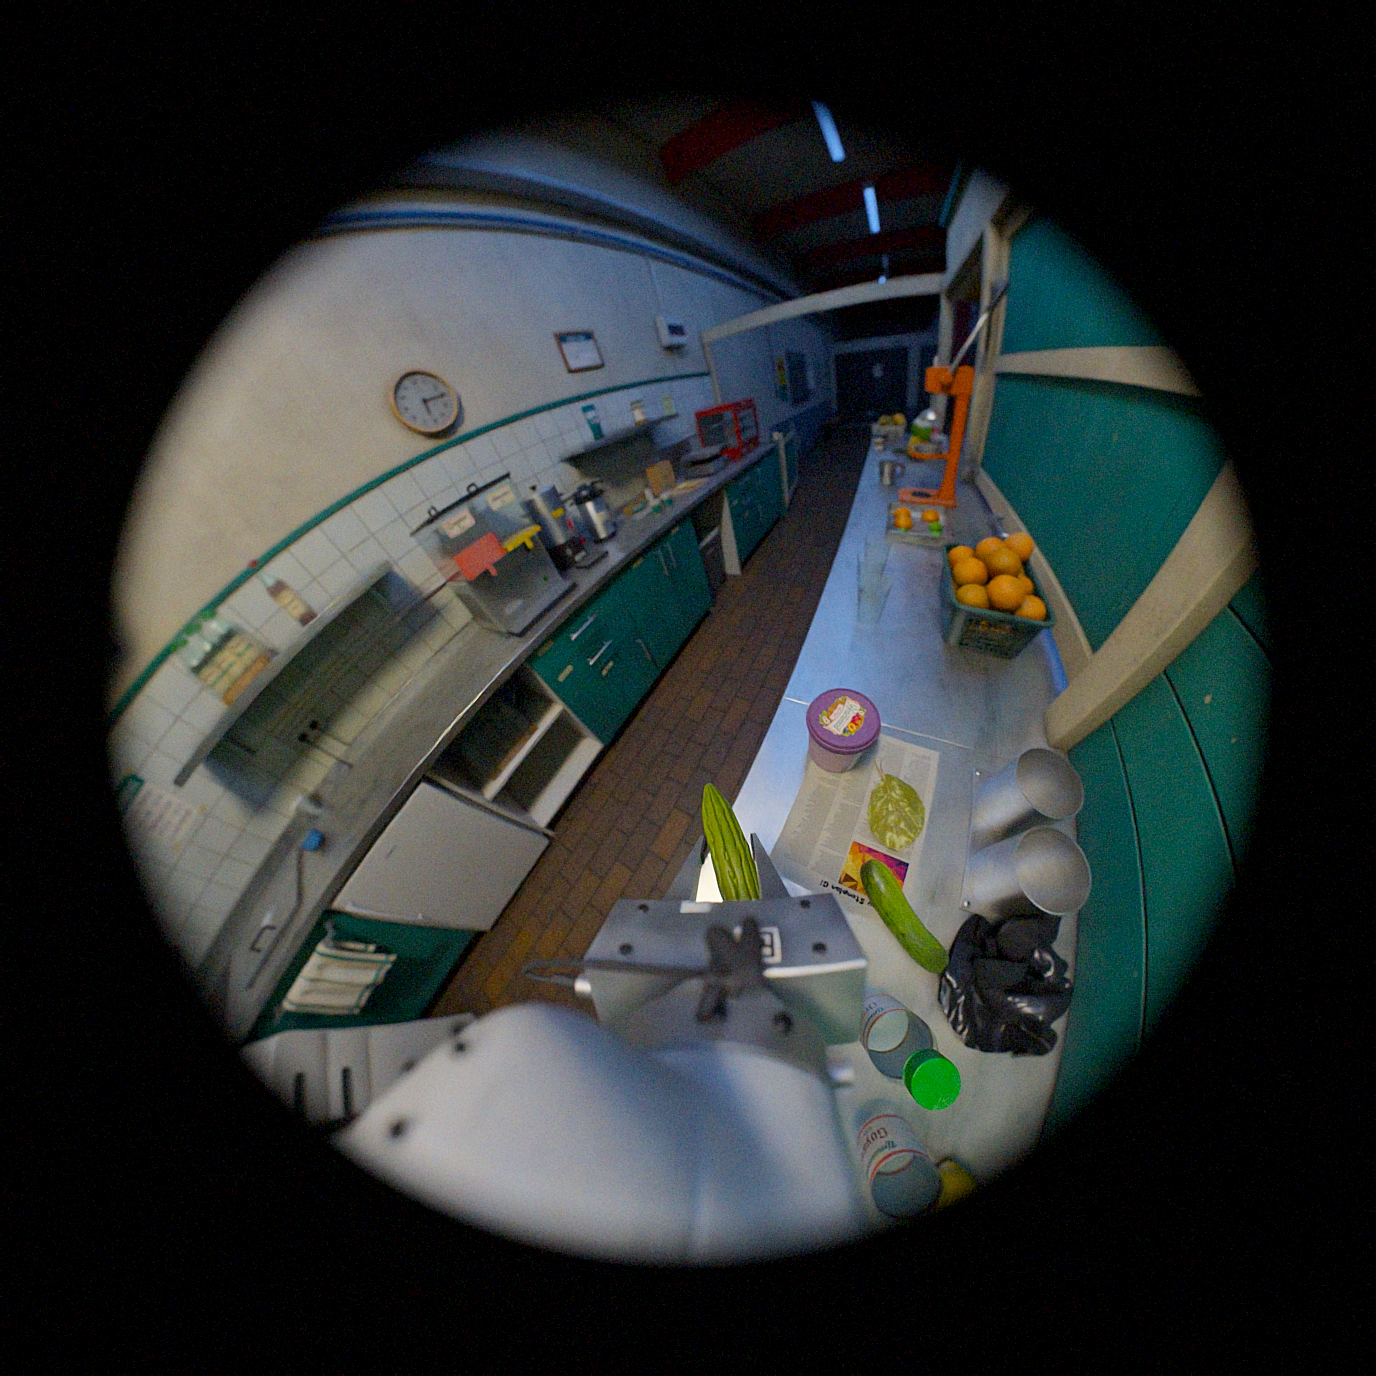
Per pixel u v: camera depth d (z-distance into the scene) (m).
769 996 0.082
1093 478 0.302
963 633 0.507
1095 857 0.209
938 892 0.298
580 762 1.612
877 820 0.378
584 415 1.398
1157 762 0.159
